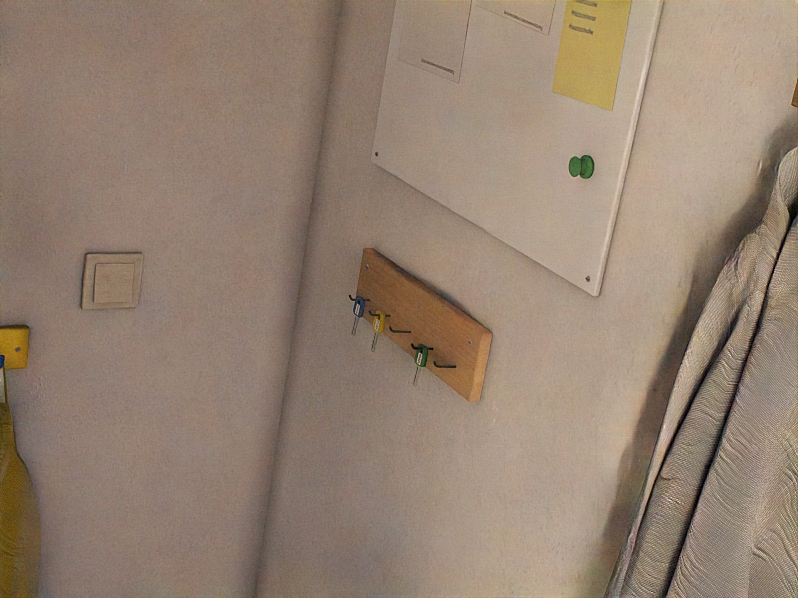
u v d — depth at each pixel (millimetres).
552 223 1547
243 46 1914
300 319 2096
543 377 1583
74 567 2082
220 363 2078
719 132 1333
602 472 1498
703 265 1357
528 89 1578
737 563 1166
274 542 2195
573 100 1509
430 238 1778
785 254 1139
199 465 2125
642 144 1428
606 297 1484
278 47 1940
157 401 2049
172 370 2042
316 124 2012
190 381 2064
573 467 1541
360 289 1904
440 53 1729
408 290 1797
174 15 1850
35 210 1854
